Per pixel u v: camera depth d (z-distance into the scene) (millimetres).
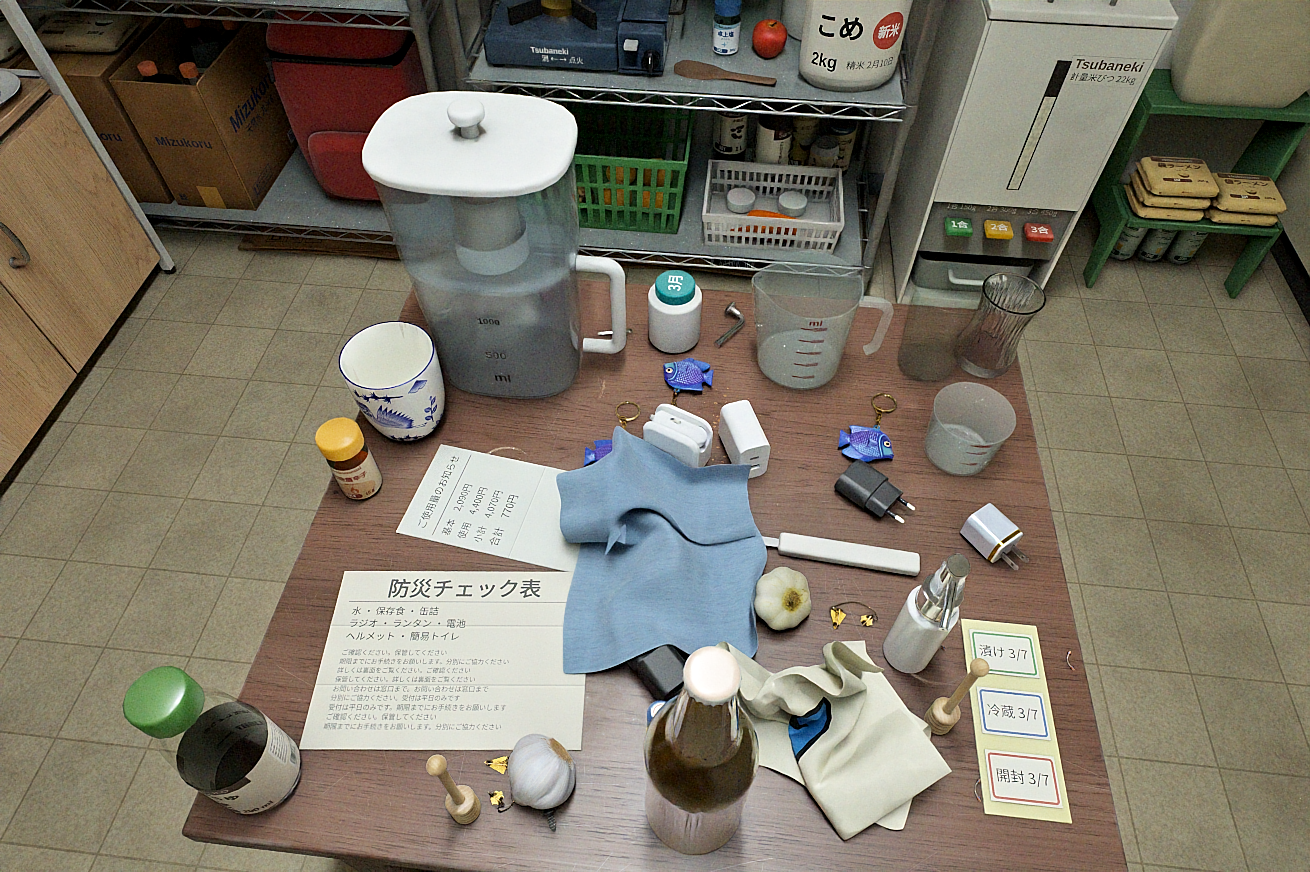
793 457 774
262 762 540
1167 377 1771
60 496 1580
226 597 1452
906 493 750
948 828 580
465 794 567
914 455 776
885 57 1469
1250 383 1761
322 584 693
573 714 626
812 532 725
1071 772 603
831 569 703
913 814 585
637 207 1811
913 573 690
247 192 1874
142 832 1221
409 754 609
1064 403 1726
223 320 1869
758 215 1847
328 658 652
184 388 1745
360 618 673
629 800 590
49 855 1202
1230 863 1199
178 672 477
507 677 643
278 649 658
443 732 618
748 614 675
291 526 1541
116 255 1777
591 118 2072
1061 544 1521
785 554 707
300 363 1789
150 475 1610
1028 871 563
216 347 1818
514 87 2027
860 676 625
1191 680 1365
